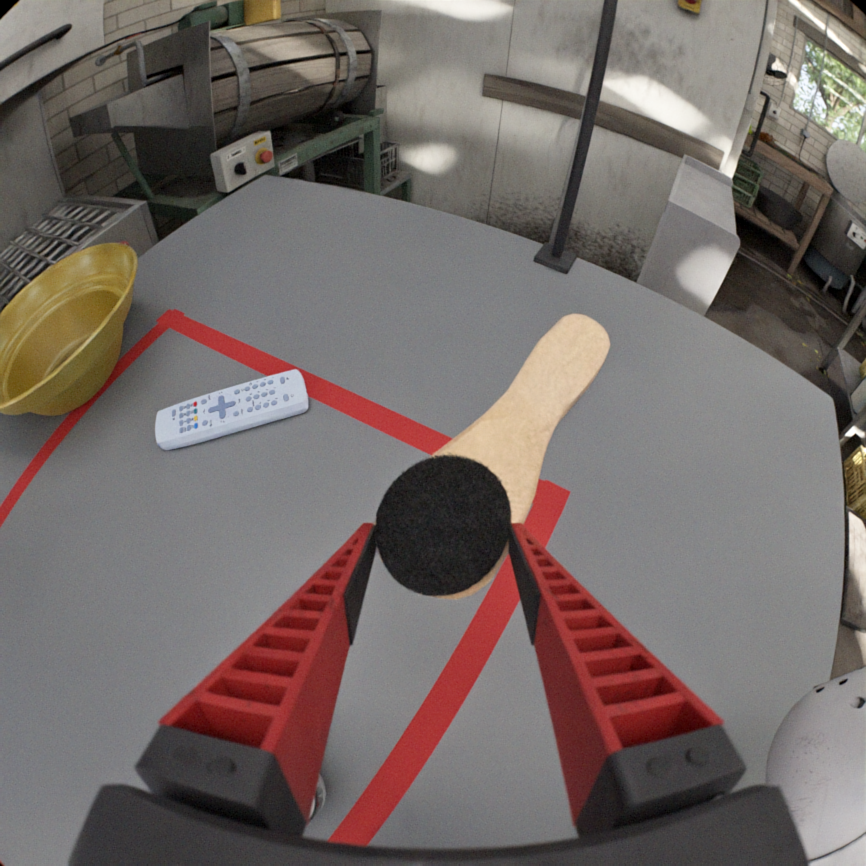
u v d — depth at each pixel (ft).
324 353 1.821
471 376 1.787
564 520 1.460
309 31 3.374
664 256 3.467
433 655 1.201
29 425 1.537
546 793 0.963
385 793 0.957
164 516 1.375
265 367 1.765
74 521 1.315
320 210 2.526
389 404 1.688
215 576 1.280
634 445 1.645
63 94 2.275
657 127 4.342
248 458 1.527
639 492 1.530
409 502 0.530
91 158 3.286
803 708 0.578
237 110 3.226
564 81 4.484
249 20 3.444
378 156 5.363
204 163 3.409
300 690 0.241
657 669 0.246
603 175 5.380
